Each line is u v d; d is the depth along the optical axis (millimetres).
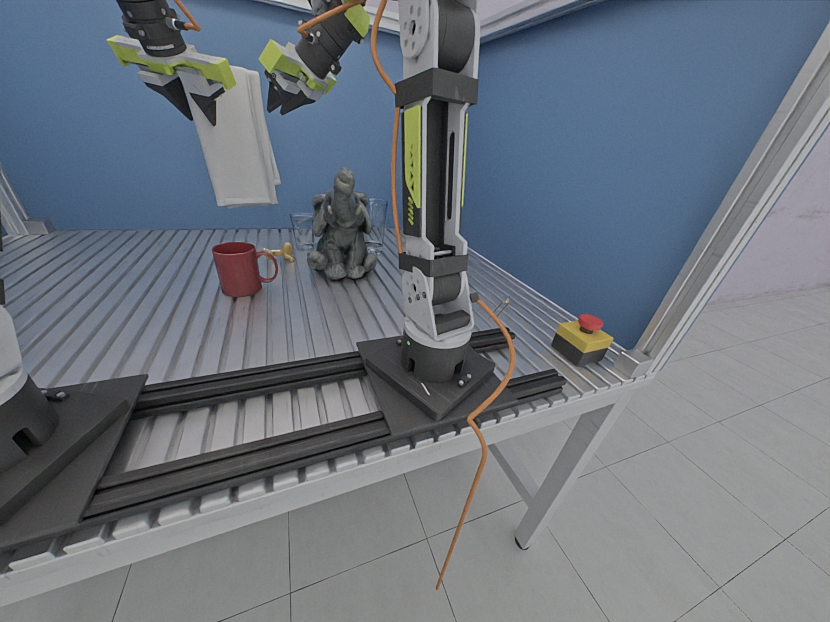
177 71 446
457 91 304
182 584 795
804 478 1266
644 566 934
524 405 460
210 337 525
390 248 1019
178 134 860
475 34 298
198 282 688
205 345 524
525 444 1274
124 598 762
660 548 982
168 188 912
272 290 690
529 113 783
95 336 498
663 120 518
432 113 349
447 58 300
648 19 522
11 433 261
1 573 253
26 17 670
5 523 243
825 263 3229
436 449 410
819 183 2356
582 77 641
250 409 404
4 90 709
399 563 879
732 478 1232
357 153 1055
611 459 1253
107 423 321
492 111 911
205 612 755
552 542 966
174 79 487
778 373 1921
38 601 743
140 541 291
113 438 313
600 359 575
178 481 289
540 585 868
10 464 264
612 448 1300
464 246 375
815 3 364
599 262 652
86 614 732
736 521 1082
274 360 491
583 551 953
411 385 401
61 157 798
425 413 381
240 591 794
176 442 367
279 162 983
